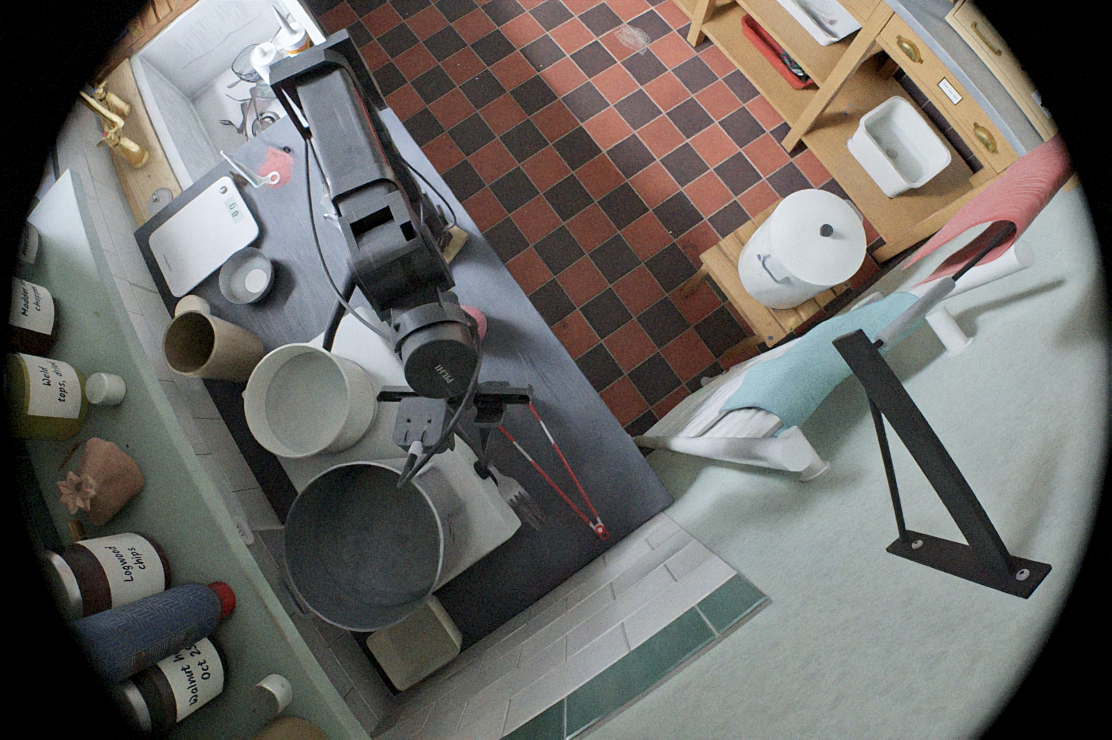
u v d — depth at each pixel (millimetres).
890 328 247
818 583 357
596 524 817
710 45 1923
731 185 1841
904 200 1697
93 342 447
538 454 839
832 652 280
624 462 835
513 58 1930
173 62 1120
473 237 890
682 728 306
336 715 399
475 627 805
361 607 636
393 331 405
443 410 438
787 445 440
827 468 537
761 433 571
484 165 1871
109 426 435
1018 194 268
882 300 641
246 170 866
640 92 1898
